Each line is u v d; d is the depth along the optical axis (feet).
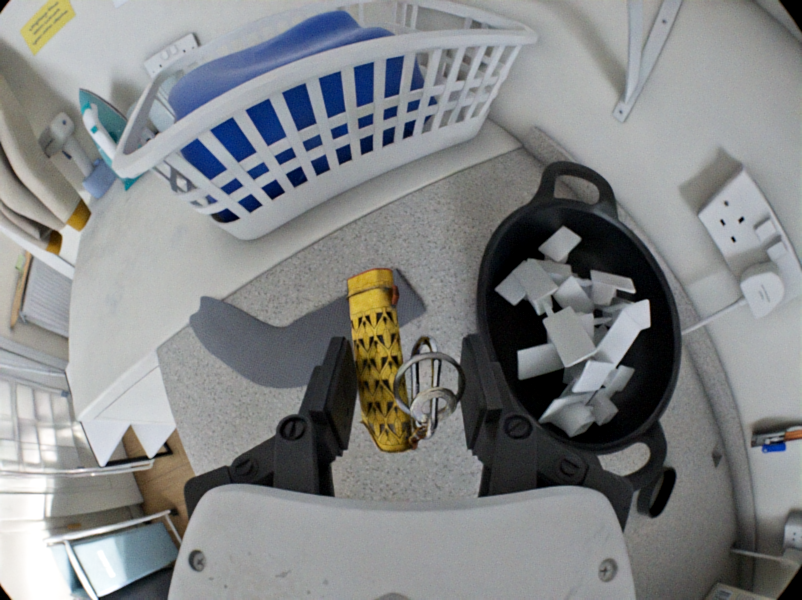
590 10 0.436
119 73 0.916
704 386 0.708
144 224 1.167
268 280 0.982
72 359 0.855
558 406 0.570
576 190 1.090
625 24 0.373
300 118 0.914
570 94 0.817
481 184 1.126
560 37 0.641
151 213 1.195
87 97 0.674
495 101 1.221
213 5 0.995
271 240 1.049
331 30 0.909
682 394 0.723
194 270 1.018
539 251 0.918
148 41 0.889
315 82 0.552
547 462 0.211
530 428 0.237
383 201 1.098
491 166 1.172
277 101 0.544
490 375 0.289
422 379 0.837
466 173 1.153
